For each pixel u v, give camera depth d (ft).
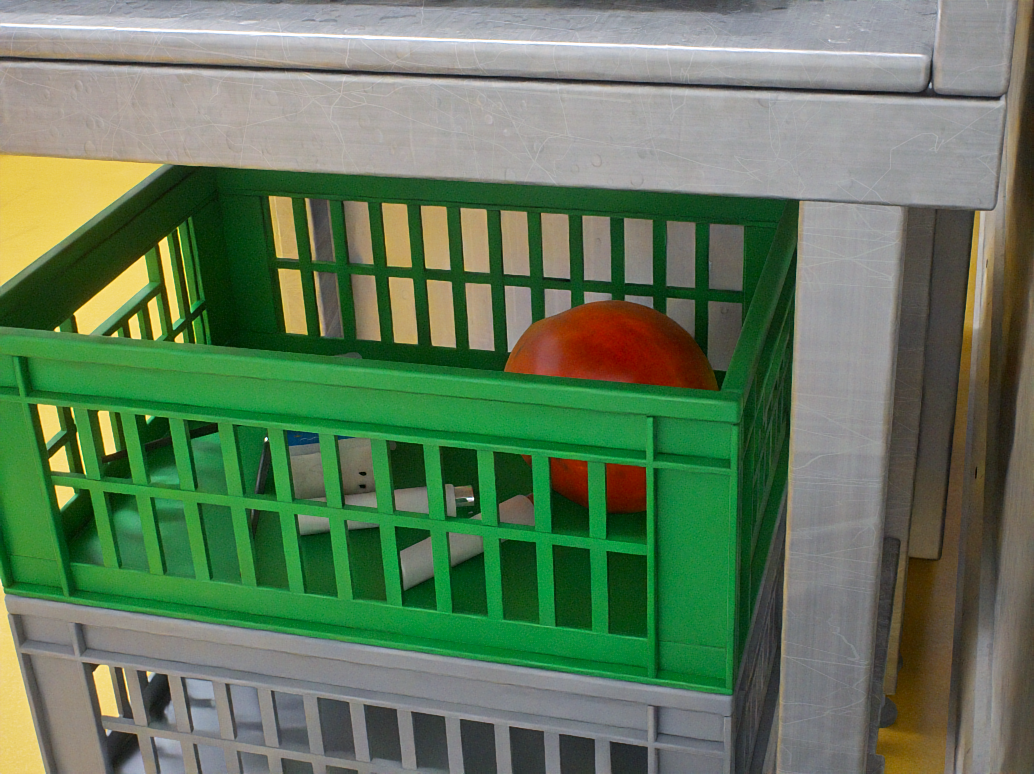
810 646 2.184
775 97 1.765
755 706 3.081
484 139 1.885
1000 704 3.901
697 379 2.760
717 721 2.539
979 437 5.971
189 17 2.167
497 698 2.644
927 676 5.346
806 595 2.147
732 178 1.823
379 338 5.204
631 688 2.527
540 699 2.619
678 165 1.834
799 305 1.951
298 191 3.371
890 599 4.513
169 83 1.966
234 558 2.878
